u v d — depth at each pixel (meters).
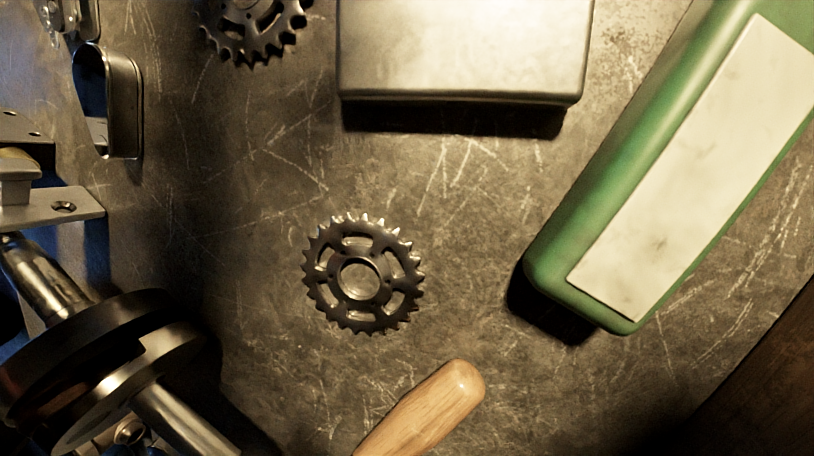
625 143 0.079
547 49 0.082
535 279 0.094
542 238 0.101
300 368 0.164
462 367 0.123
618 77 0.092
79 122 0.149
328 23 0.107
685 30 0.072
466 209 0.117
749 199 0.070
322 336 0.153
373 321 0.138
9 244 0.121
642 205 0.076
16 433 0.163
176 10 0.117
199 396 0.198
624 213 0.077
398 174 0.119
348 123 0.117
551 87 0.085
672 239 0.076
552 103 0.089
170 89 0.129
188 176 0.142
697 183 0.071
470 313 0.130
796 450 0.078
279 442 0.193
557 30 0.080
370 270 0.135
